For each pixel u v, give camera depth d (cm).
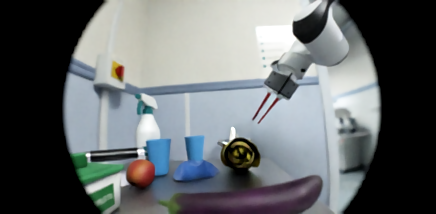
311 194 15.5
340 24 216.1
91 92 45.5
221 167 43.2
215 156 68.9
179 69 76.2
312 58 38.9
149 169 28.2
